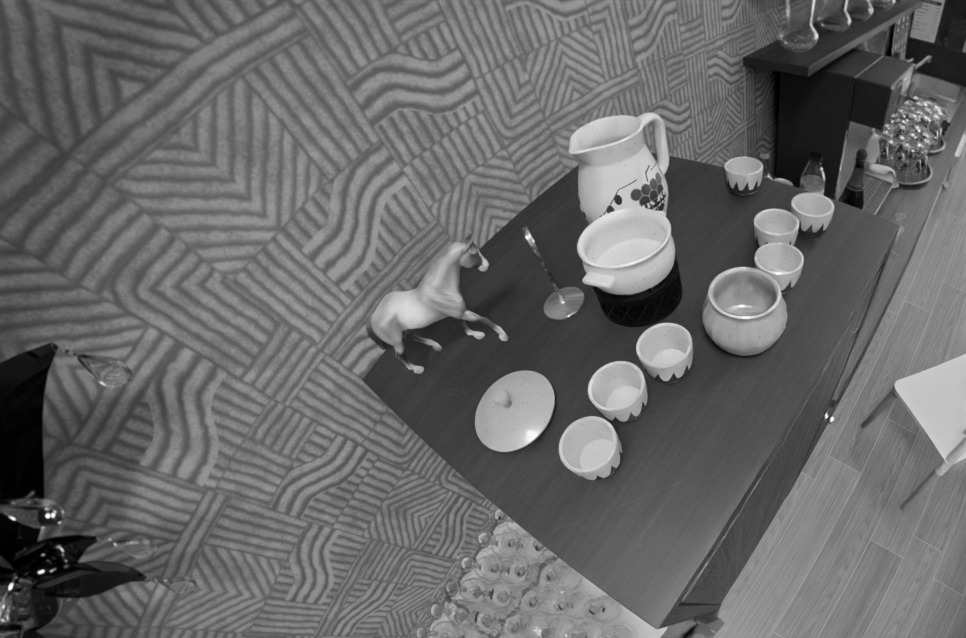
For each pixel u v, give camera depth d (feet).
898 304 7.294
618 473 1.373
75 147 0.394
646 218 1.420
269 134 0.819
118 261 0.601
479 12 1.120
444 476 2.599
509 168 1.812
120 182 0.520
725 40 2.408
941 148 4.765
